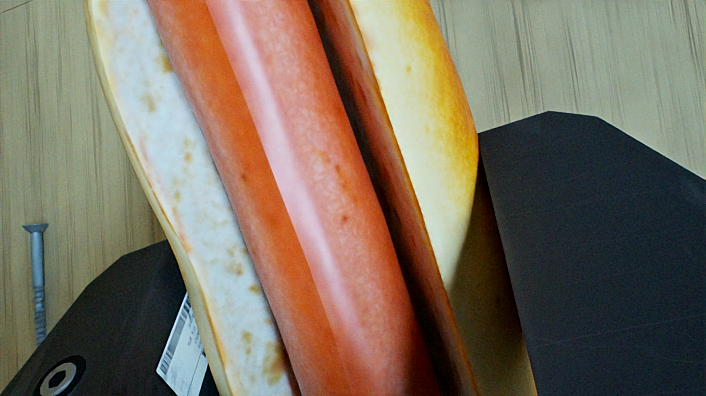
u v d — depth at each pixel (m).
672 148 0.141
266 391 0.096
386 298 0.083
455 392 0.091
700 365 0.050
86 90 0.214
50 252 0.215
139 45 0.086
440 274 0.079
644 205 0.066
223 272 0.094
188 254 0.091
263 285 0.085
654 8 0.144
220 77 0.075
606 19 0.148
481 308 0.081
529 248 0.068
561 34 0.152
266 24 0.074
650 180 0.068
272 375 0.097
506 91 0.156
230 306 0.095
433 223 0.078
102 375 0.083
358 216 0.081
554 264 0.065
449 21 0.164
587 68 0.149
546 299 0.062
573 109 0.150
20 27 0.229
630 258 0.061
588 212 0.068
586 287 0.061
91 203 0.209
